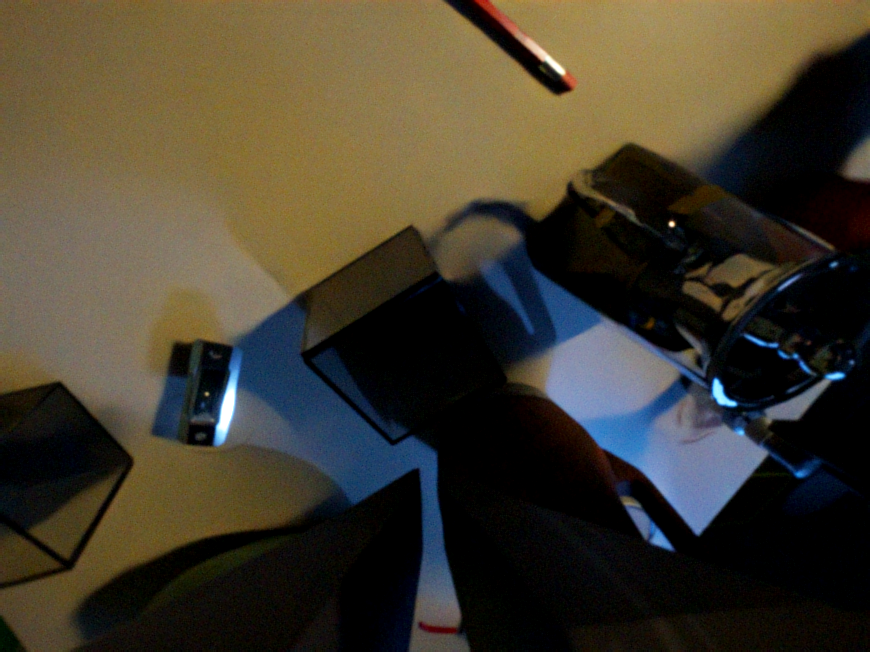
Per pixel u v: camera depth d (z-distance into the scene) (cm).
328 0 17.3
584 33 20.2
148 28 16.6
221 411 24.2
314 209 21.7
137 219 20.1
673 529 25.8
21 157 17.8
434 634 54.3
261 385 26.9
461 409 30.6
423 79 19.7
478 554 5.6
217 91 18.1
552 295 28.5
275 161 20.1
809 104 25.2
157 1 16.2
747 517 138.5
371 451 32.7
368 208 22.4
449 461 27.6
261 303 23.9
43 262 20.2
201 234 21.1
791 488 137.4
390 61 19.0
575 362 32.6
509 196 23.9
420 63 19.3
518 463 24.0
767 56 23.0
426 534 40.9
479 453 25.6
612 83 21.8
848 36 23.4
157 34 16.7
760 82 23.7
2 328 21.4
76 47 16.4
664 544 55.9
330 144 20.3
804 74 24.1
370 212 22.5
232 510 32.6
